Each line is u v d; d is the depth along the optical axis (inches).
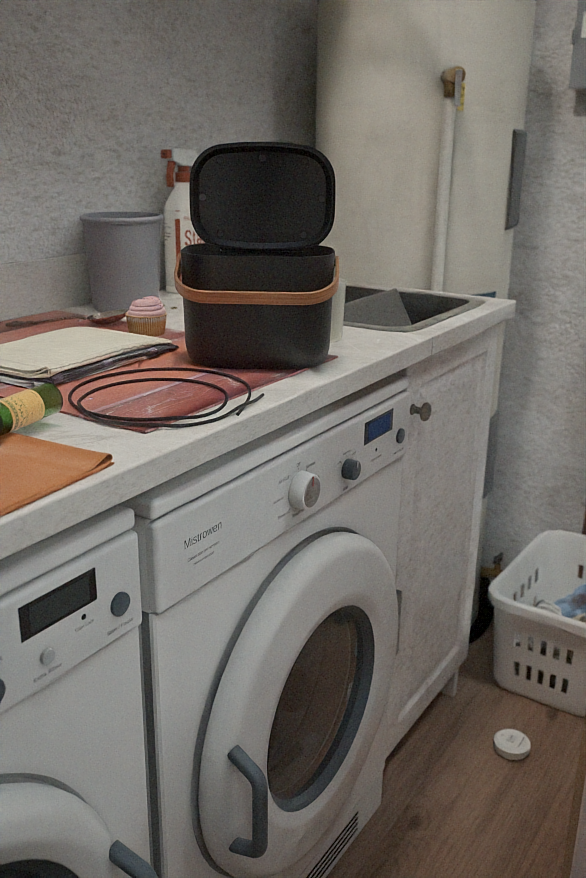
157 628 35.70
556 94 79.56
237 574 40.17
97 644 32.25
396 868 58.50
